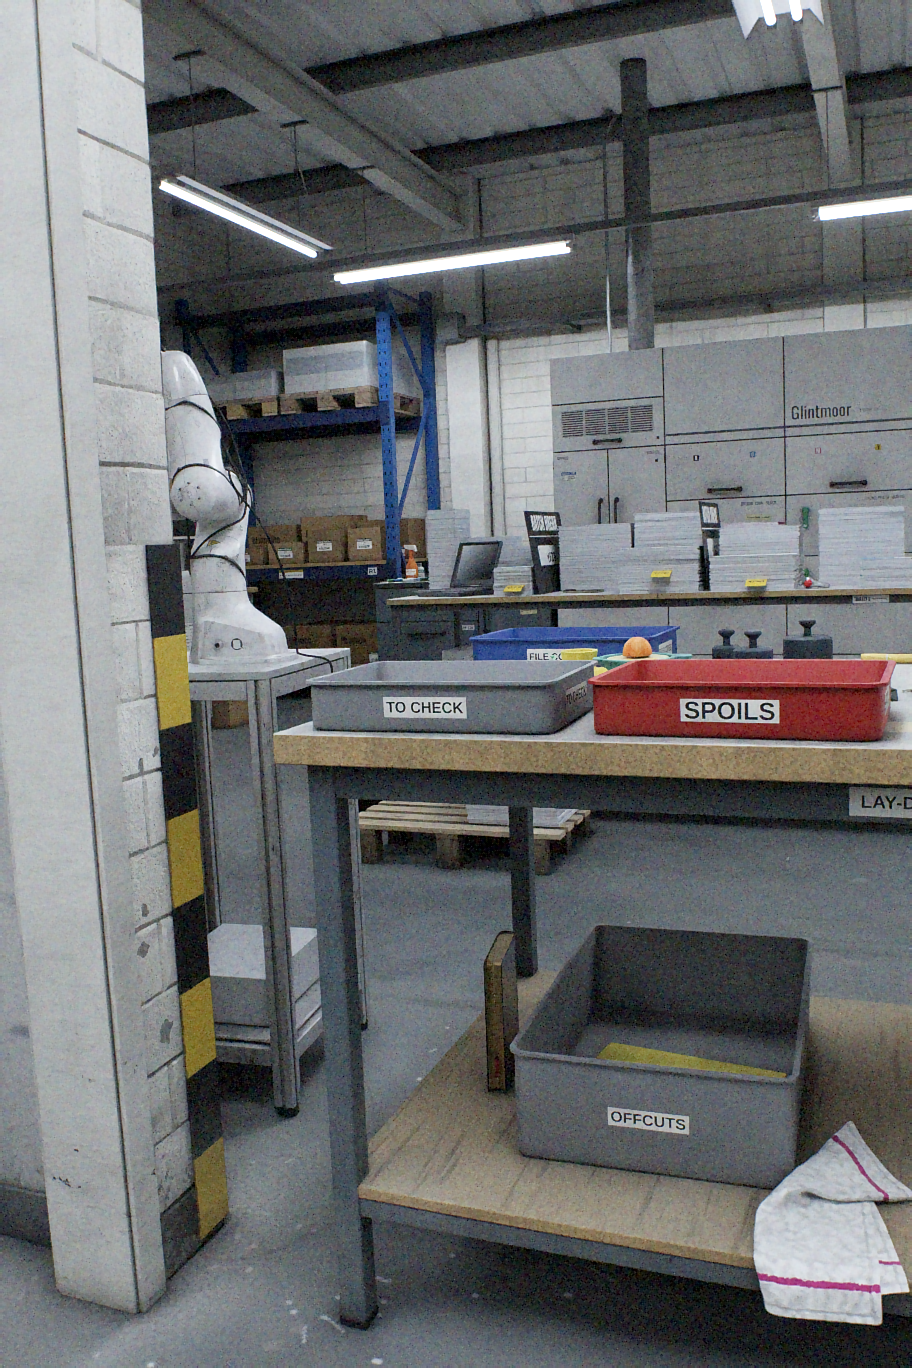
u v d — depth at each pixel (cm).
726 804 129.7
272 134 734.1
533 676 160.3
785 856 383.4
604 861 387.4
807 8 362.0
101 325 154.5
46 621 151.7
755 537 432.5
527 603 438.7
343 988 151.2
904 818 122.8
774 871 366.9
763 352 592.3
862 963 284.8
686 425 611.6
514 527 867.8
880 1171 150.2
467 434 855.6
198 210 847.6
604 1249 142.4
